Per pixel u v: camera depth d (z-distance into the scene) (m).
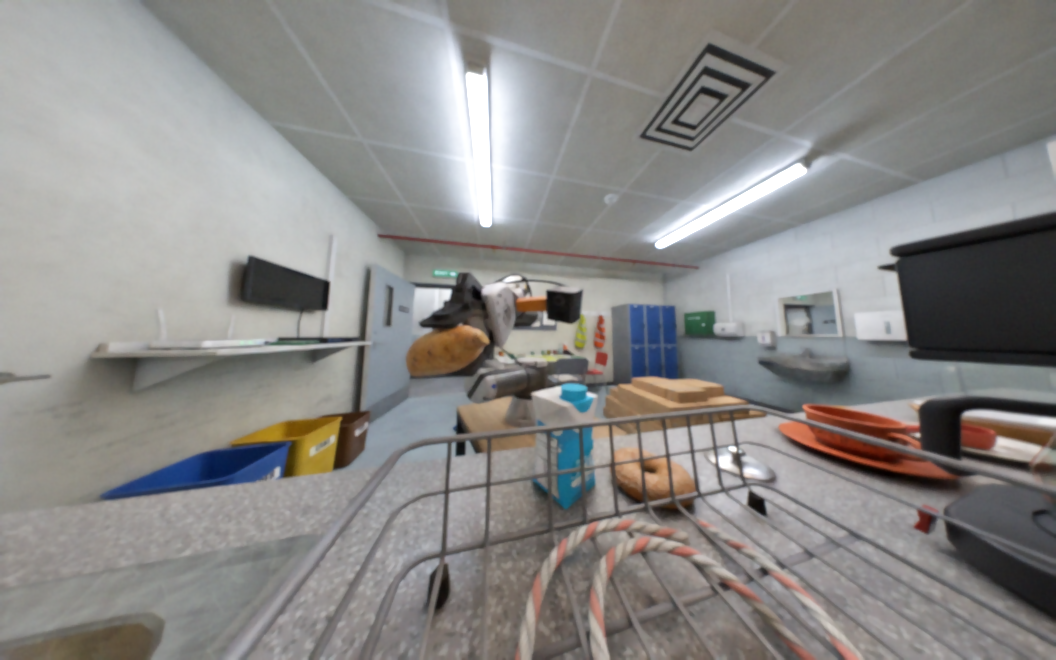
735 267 2.664
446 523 0.144
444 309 0.175
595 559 0.153
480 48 0.812
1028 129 1.122
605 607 0.126
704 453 0.286
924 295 0.157
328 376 1.550
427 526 0.179
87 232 0.621
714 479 0.239
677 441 0.324
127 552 0.157
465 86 0.936
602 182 1.522
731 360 2.682
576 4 0.703
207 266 0.883
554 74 0.892
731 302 2.698
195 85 0.834
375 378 1.952
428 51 0.821
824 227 1.950
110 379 0.665
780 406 2.216
